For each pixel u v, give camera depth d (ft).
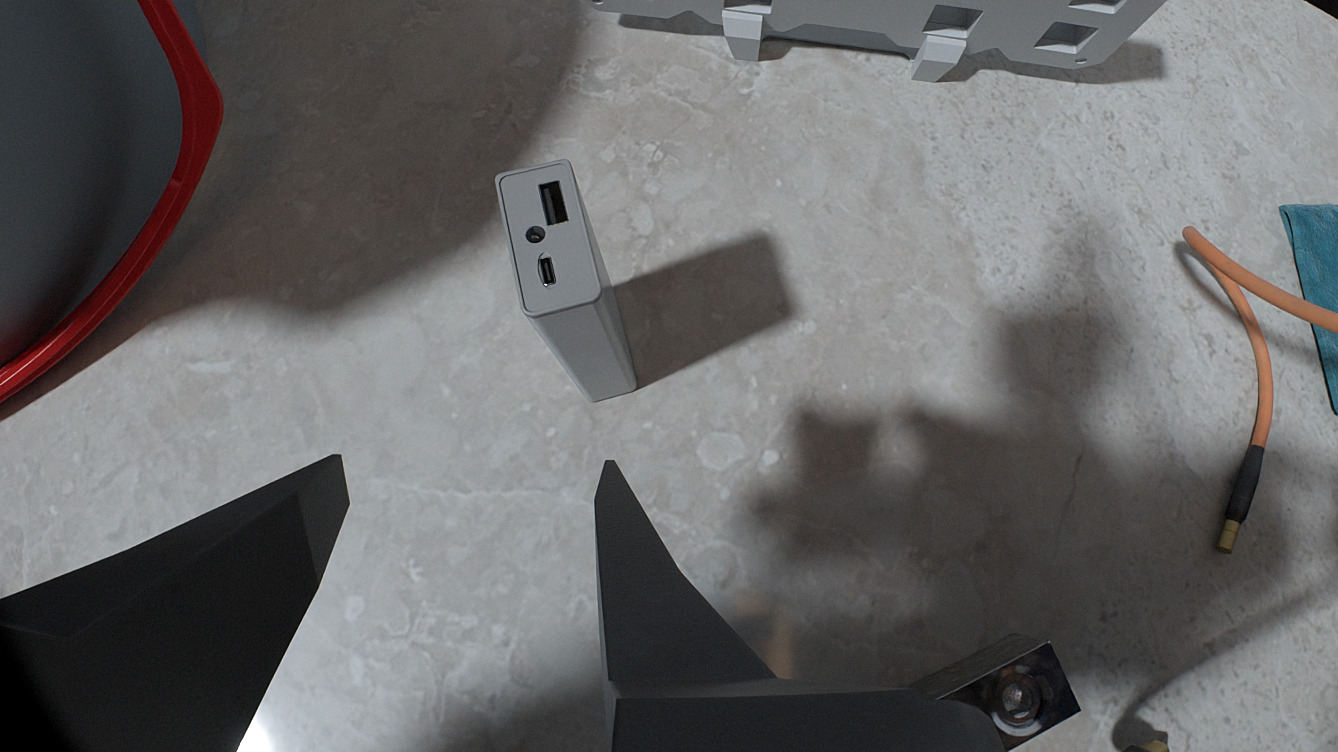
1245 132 1.184
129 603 0.233
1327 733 0.844
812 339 0.991
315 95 1.070
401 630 0.820
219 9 1.117
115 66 0.833
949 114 1.144
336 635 0.810
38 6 0.681
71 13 0.739
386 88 1.083
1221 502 0.951
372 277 0.974
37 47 0.694
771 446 0.934
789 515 0.905
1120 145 1.150
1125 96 1.187
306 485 0.346
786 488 0.917
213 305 0.940
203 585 0.273
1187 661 0.872
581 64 1.124
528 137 1.070
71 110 0.770
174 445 0.869
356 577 0.836
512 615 0.838
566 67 1.120
